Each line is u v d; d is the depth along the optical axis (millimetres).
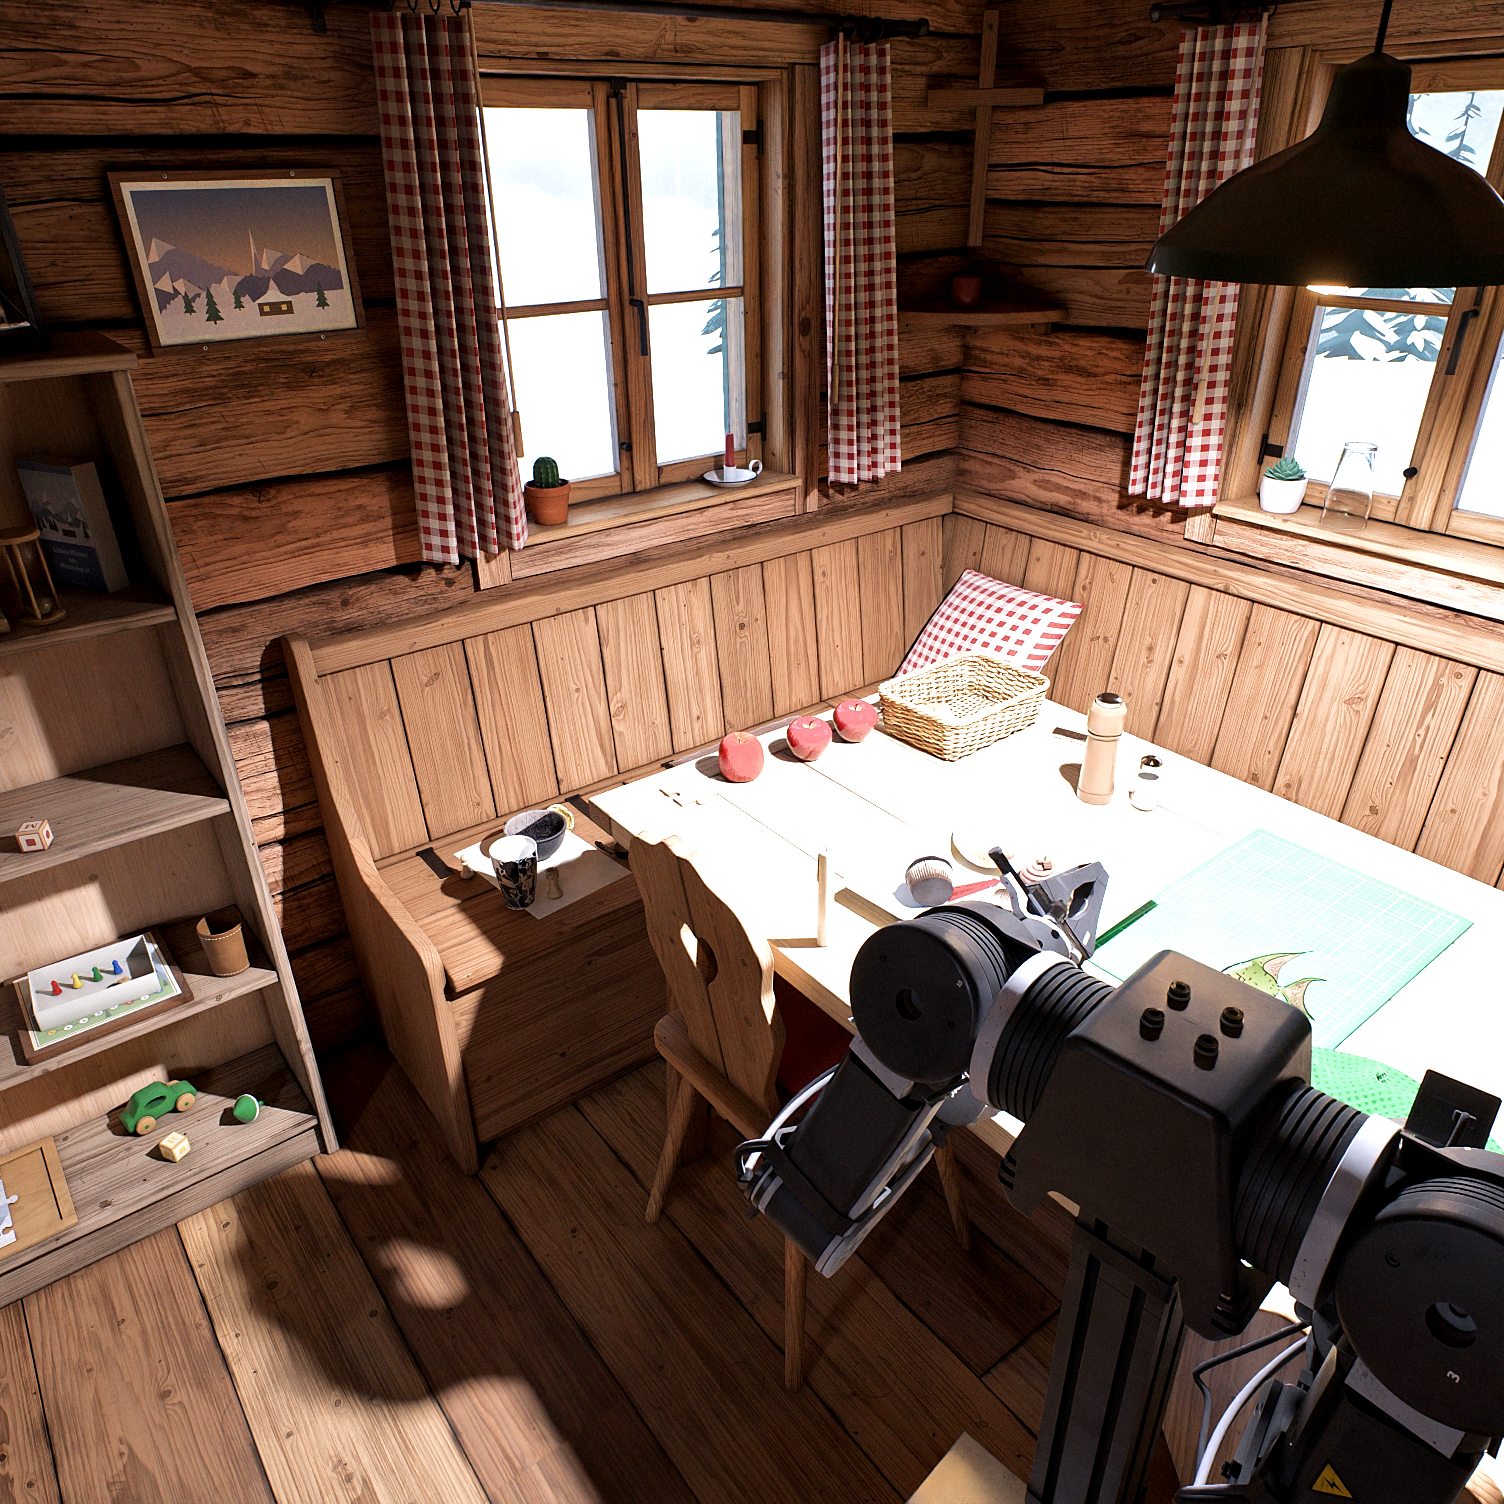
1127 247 2284
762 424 2489
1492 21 1685
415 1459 1600
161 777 1789
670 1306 1808
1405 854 1586
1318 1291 537
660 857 1439
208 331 1699
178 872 1975
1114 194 2277
